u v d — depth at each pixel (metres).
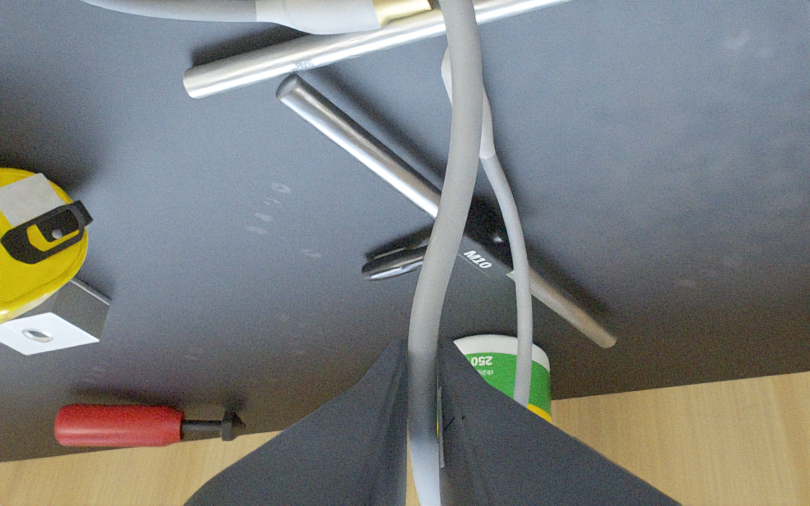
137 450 0.589
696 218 0.291
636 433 0.429
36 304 0.293
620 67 0.231
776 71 0.228
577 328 0.342
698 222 0.293
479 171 0.277
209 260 0.341
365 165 0.255
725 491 0.394
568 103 0.245
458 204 0.139
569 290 0.342
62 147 0.281
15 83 0.254
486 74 0.237
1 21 0.232
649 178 0.273
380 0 0.202
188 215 0.312
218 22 0.227
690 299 0.341
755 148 0.257
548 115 0.250
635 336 0.374
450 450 0.119
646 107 0.244
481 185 0.283
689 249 0.309
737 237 0.300
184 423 0.488
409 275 0.340
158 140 0.274
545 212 0.294
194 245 0.331
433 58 0.233
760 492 0.386
